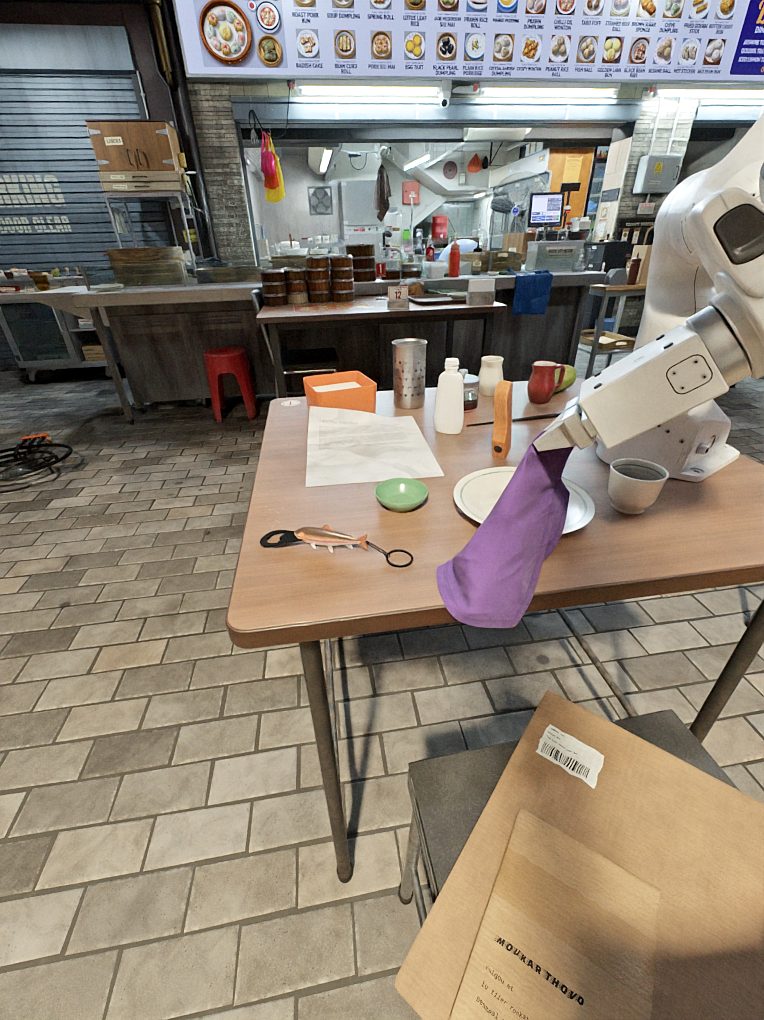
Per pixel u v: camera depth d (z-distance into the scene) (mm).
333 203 7751
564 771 566
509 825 516
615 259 4531
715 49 3933
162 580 1648
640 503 558
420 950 428
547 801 536
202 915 817
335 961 761
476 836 507
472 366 3309
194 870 879
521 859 485
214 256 4213
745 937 429
